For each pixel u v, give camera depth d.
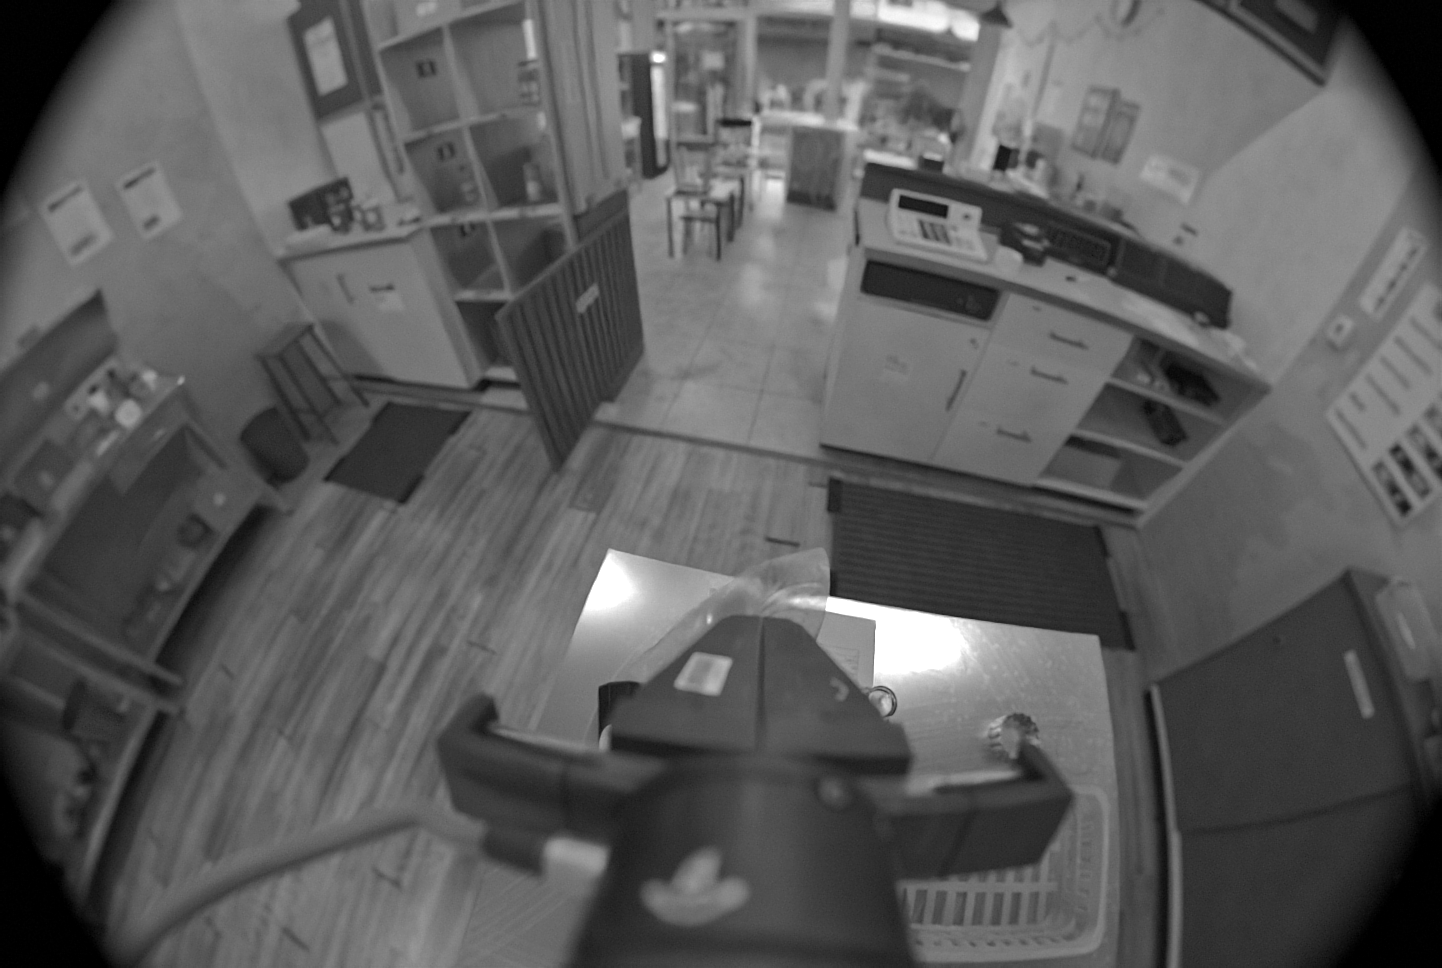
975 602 1.406
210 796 0.764
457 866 0.853
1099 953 0.228
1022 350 1.214
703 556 1.530
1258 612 0.864
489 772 0.079
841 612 0.507
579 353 1.565
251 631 1.193
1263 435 0.932
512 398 2.066
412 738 1.067
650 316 2.554
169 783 0.726
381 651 1.232
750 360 2.266
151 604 0.951
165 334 1.008
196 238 1.019
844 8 3.402
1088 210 1.956
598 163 1.337
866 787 0.080
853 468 1.798
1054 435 1.414
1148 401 1.434
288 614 1.267
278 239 1.449
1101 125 1.777
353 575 1.407
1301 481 0.758
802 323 2.528
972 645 0.475
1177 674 0.974
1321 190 0.535
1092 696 0.419
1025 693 0.431
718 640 0.145
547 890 0.307
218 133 0.907
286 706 1.046
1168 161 1.286
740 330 2.456
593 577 1.466
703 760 0.071
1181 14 0.859
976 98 3.796
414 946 0.679
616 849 0.058
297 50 1.035
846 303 1.464
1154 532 1.492
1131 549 1.533
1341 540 0.584
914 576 1.477
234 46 0.750
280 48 0.963
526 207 1.375
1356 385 0.537
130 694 0.689
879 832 0.061
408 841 0.870
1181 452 1.355
